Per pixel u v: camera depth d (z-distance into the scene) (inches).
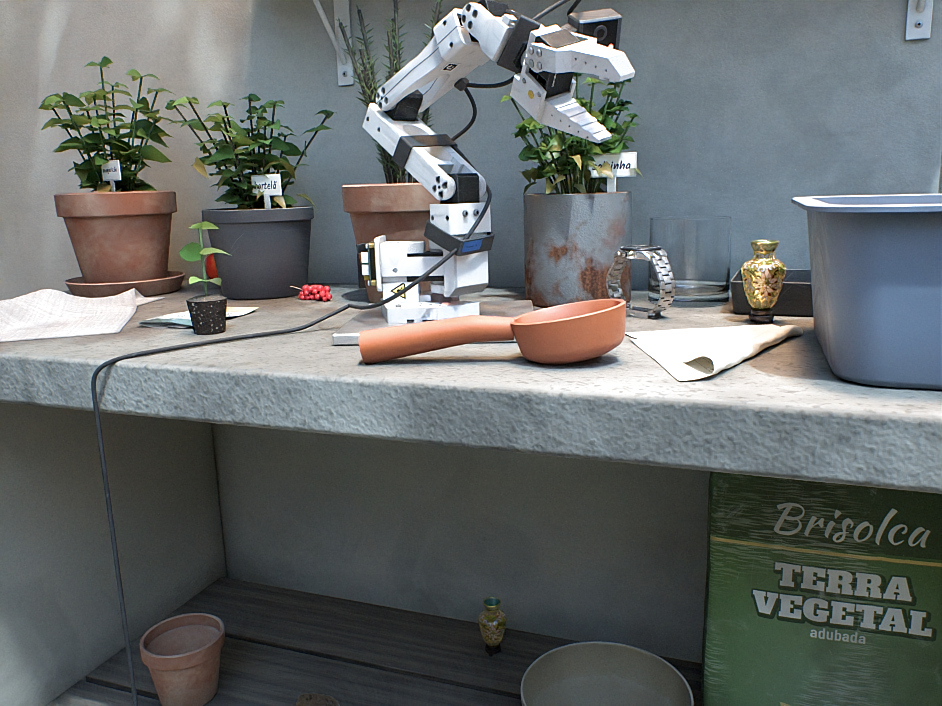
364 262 30.13
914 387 20.06
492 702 39.46
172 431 48.15
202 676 39.23
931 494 29.08
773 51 35.82
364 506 48.95
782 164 36.65
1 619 37.78
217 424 51.75
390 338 24.29
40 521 39.58
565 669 36.01
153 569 47.18
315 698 39.25
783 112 36.19
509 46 25.35
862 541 29.96
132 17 47.59
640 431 20.54
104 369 26.74
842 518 30.07
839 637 31.07
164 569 48.06
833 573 30.55
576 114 24.96
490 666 42.37
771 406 19.30
